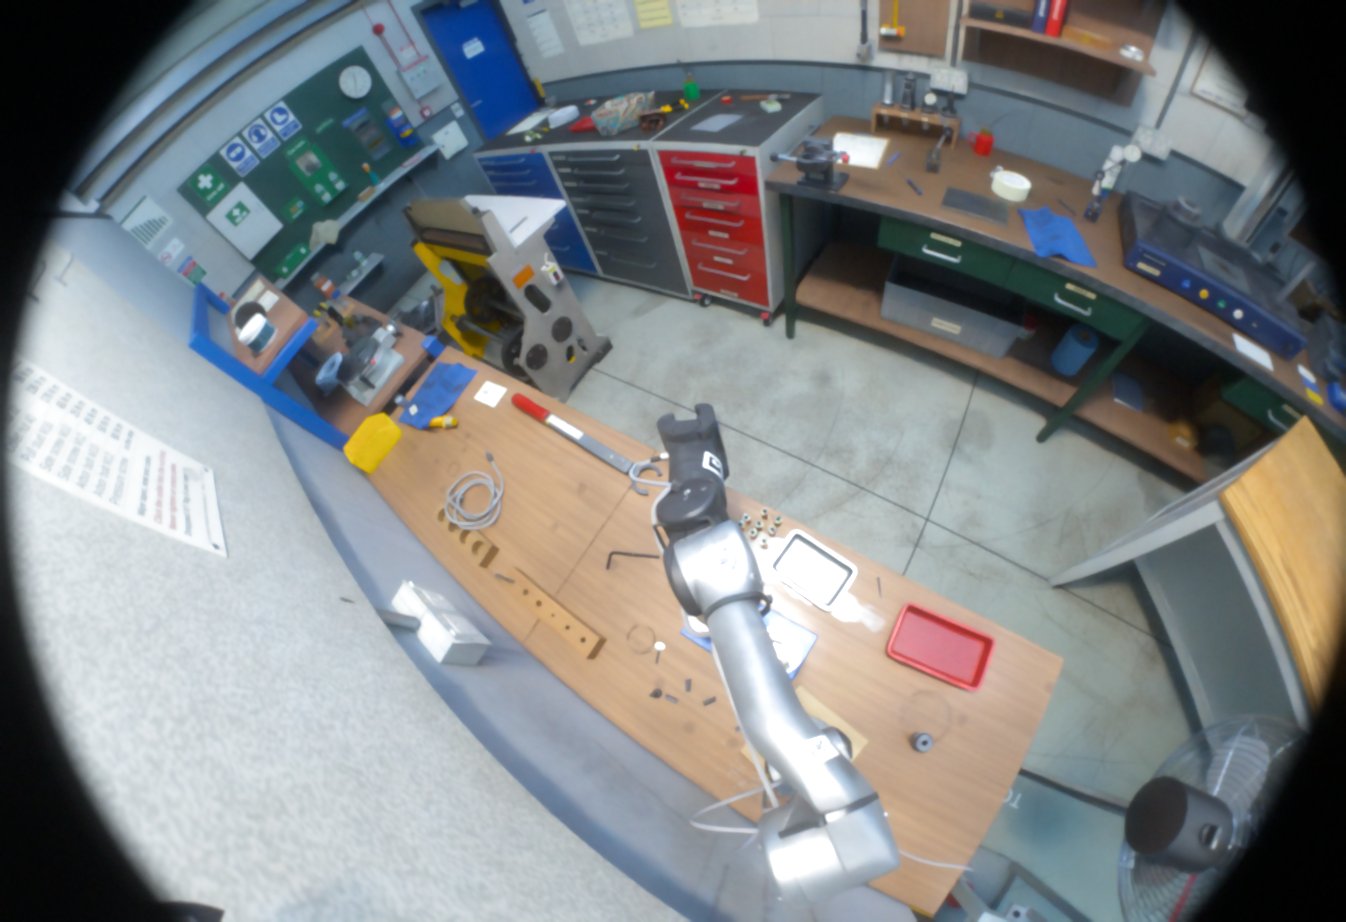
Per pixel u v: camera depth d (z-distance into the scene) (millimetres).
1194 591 826
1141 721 964
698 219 1723
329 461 931
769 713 217
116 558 153
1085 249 893
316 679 254
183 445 338
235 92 1382
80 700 76
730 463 1850
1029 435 1579
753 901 337
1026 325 1494
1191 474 1097
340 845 143
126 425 250
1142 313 816
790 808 209
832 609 681
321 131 2027
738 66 1496
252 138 1651
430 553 925
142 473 234
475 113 3069
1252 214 529
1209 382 1100
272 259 2215
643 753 626
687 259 2005
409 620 492
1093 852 814
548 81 2021
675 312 2344
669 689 680
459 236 1609
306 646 278
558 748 479
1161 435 1200
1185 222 645
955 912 806
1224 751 289
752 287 1930
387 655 370
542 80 2029
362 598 437
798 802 217
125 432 242
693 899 303
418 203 1555
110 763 71
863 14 1001
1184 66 489
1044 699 520
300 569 374
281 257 2268
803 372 1977
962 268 1151
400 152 2625
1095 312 933
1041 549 1372
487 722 430
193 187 1484
